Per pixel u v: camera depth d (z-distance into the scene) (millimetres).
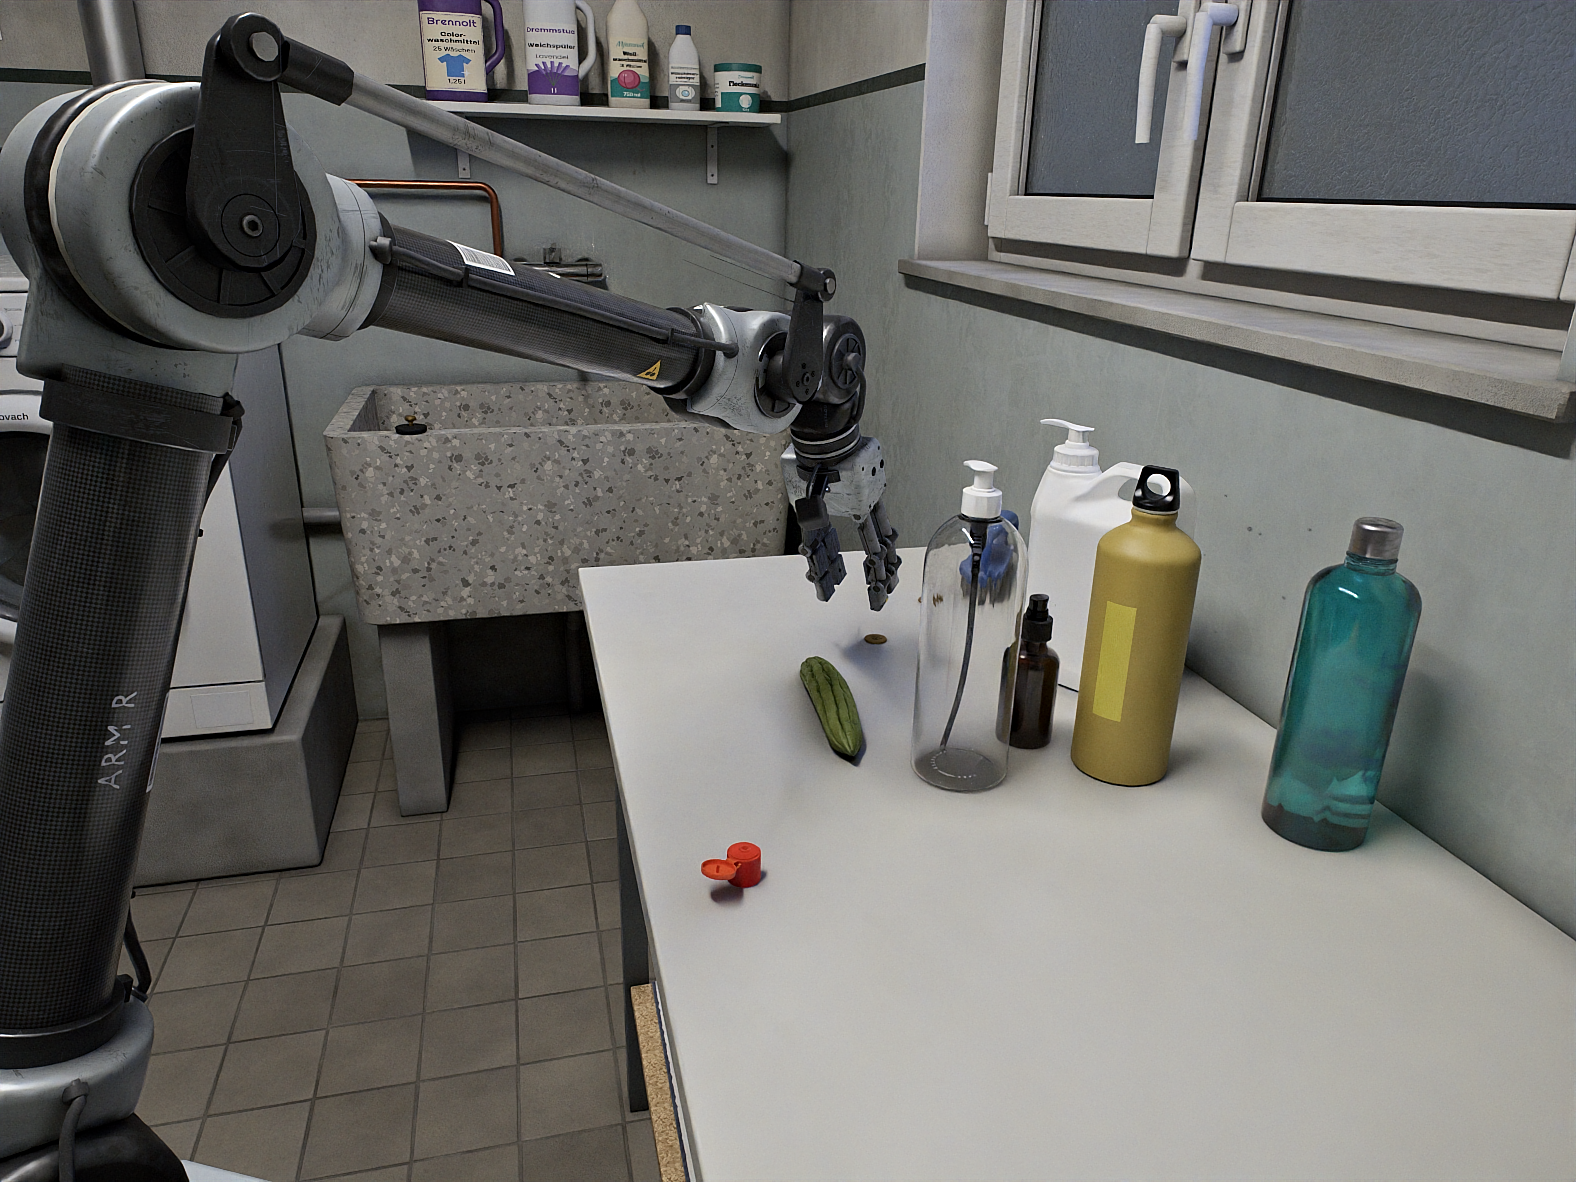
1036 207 1600
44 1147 497
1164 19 1201
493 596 2186
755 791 872
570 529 2170
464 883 2138
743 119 2328
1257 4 1112
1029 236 1628
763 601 1272
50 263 464
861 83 1998
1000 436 1525
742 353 802
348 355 2465
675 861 779
